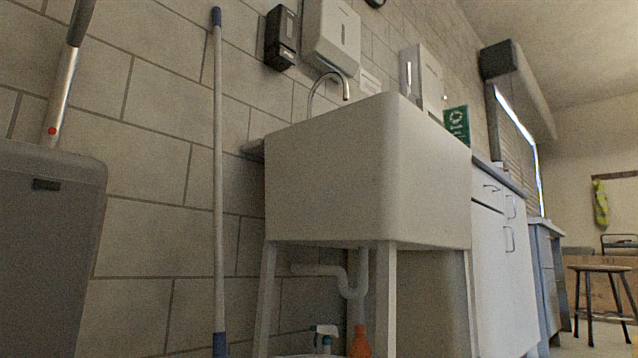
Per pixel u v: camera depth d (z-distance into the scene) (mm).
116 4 892
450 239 910
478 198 1228
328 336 1030
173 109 973
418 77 2047
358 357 1075
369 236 719
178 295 911
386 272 687
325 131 858
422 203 796
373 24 1976
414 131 794
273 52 1229
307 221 858
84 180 616
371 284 1346
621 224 4801
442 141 919
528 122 4678
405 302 1229
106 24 866
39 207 561
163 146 936
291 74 1376
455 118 1297
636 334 2469
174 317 895
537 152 5729
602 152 5113
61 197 585
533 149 5411
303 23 1456
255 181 1163
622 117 5032
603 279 3069
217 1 1144
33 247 548
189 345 914
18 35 729
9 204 534
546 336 1733
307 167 887
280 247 1207
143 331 833
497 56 3524
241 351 1031
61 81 717
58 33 784
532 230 1871
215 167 890
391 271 690
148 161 900
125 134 865
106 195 813
